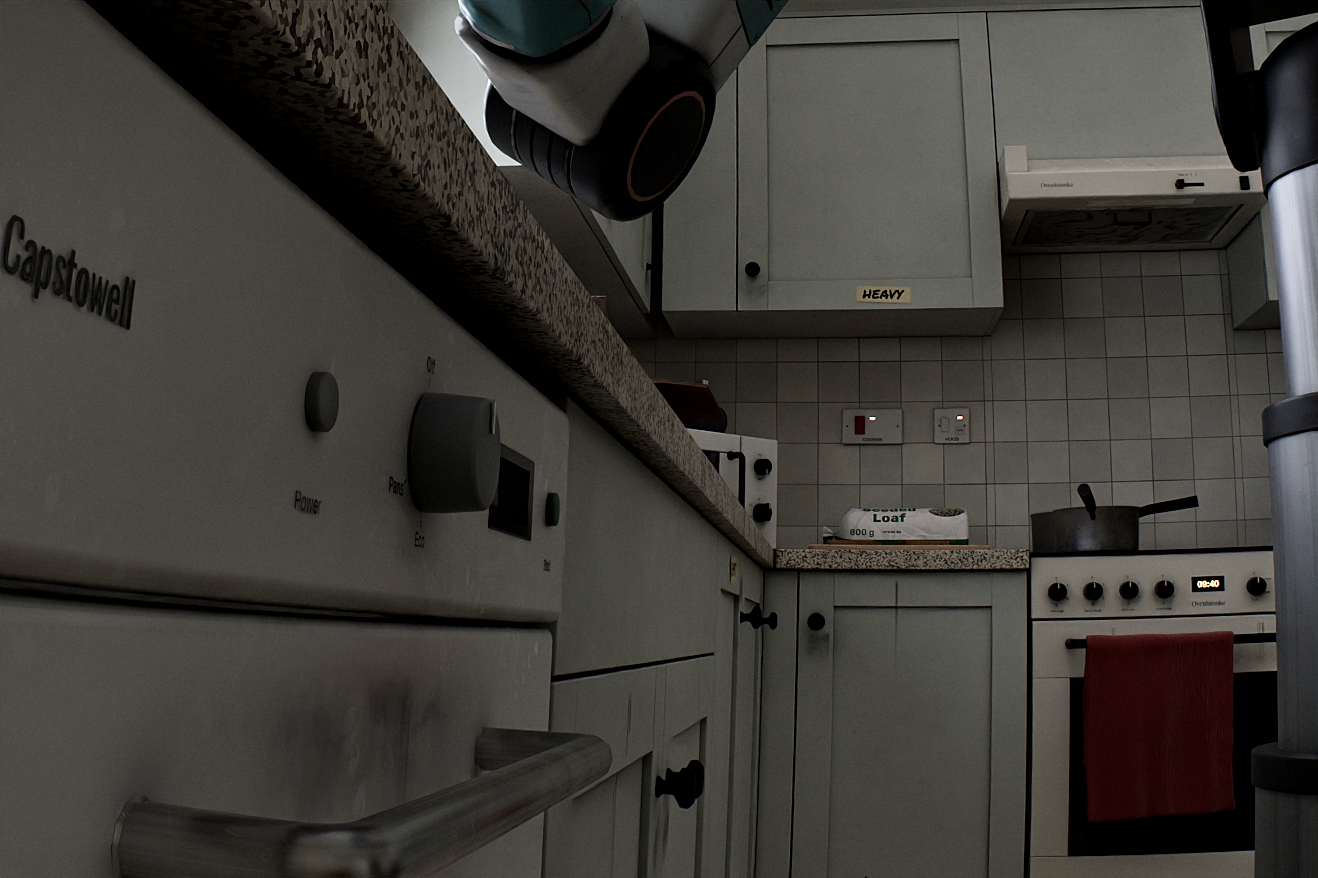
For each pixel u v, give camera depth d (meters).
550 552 0.665
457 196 0.459
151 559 0.276
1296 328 0.594
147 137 0.283
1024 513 3.179
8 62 0.233
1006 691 2.531
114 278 0.267
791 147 3.292
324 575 0.372
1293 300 0.599
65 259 0.250
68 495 0.246
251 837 0.257
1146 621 2.516
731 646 1.984
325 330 0.380
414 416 0.457
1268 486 3.064
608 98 0.702
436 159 0.436
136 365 0.275
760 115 3.327
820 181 3.250
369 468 0.411
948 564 2.619
